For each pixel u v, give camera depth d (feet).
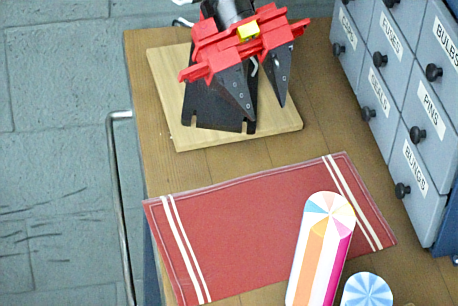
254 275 3.334
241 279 3.312
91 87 4.885
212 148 3.868
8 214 5.348
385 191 3.780
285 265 3.389
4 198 5.249
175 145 3.823
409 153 3.566
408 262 3.475
